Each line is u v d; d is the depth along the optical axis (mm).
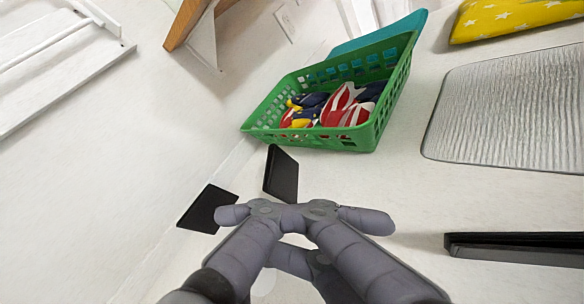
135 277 309
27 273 237
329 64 373
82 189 260
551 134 159
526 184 148
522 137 169
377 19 1139
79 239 266
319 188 263
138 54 281
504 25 239
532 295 115
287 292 196
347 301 80
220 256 72
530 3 233
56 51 216
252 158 430
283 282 205
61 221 251
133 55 277
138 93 287
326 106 346
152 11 285
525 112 180
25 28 200
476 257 123
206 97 359
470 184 169
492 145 178
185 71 328
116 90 270
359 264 63
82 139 253
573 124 155
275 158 261
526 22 227
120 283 307
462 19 276
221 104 382
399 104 282
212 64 348
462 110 218
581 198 129
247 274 67
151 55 292
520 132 172
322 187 261
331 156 291
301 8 497
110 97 266
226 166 396
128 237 306
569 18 208
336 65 367
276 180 242
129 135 287
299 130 255
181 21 225
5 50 193
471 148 186
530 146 161
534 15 223
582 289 107
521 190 148
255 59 422
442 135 212
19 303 236
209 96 363
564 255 83
